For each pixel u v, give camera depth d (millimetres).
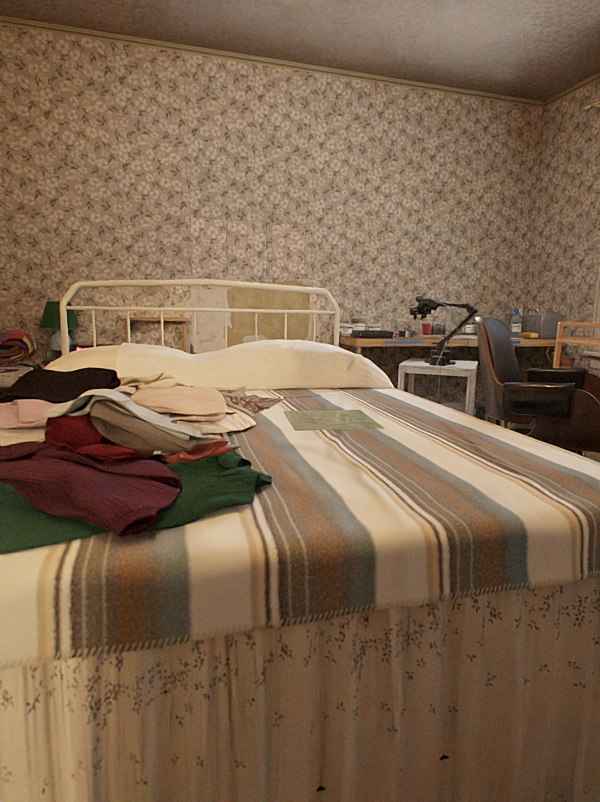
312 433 1436
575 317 3906
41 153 3256
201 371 2125
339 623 821
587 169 3758
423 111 3899
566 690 973
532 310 4112
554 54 3398
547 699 933
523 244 4352
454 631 899
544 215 4189
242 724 787
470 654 884
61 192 3326
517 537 883
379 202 3933
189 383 2084
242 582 751
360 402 1920
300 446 1301
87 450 931
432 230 4097
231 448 1122
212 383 2105
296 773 819
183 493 942
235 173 3603
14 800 715
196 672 754
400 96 3829
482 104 4021
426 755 891
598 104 3649
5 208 3256
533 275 4332
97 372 1560
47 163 3275
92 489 827
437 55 3445
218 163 3559
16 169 3234
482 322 1910
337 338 2956
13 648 666
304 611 775
